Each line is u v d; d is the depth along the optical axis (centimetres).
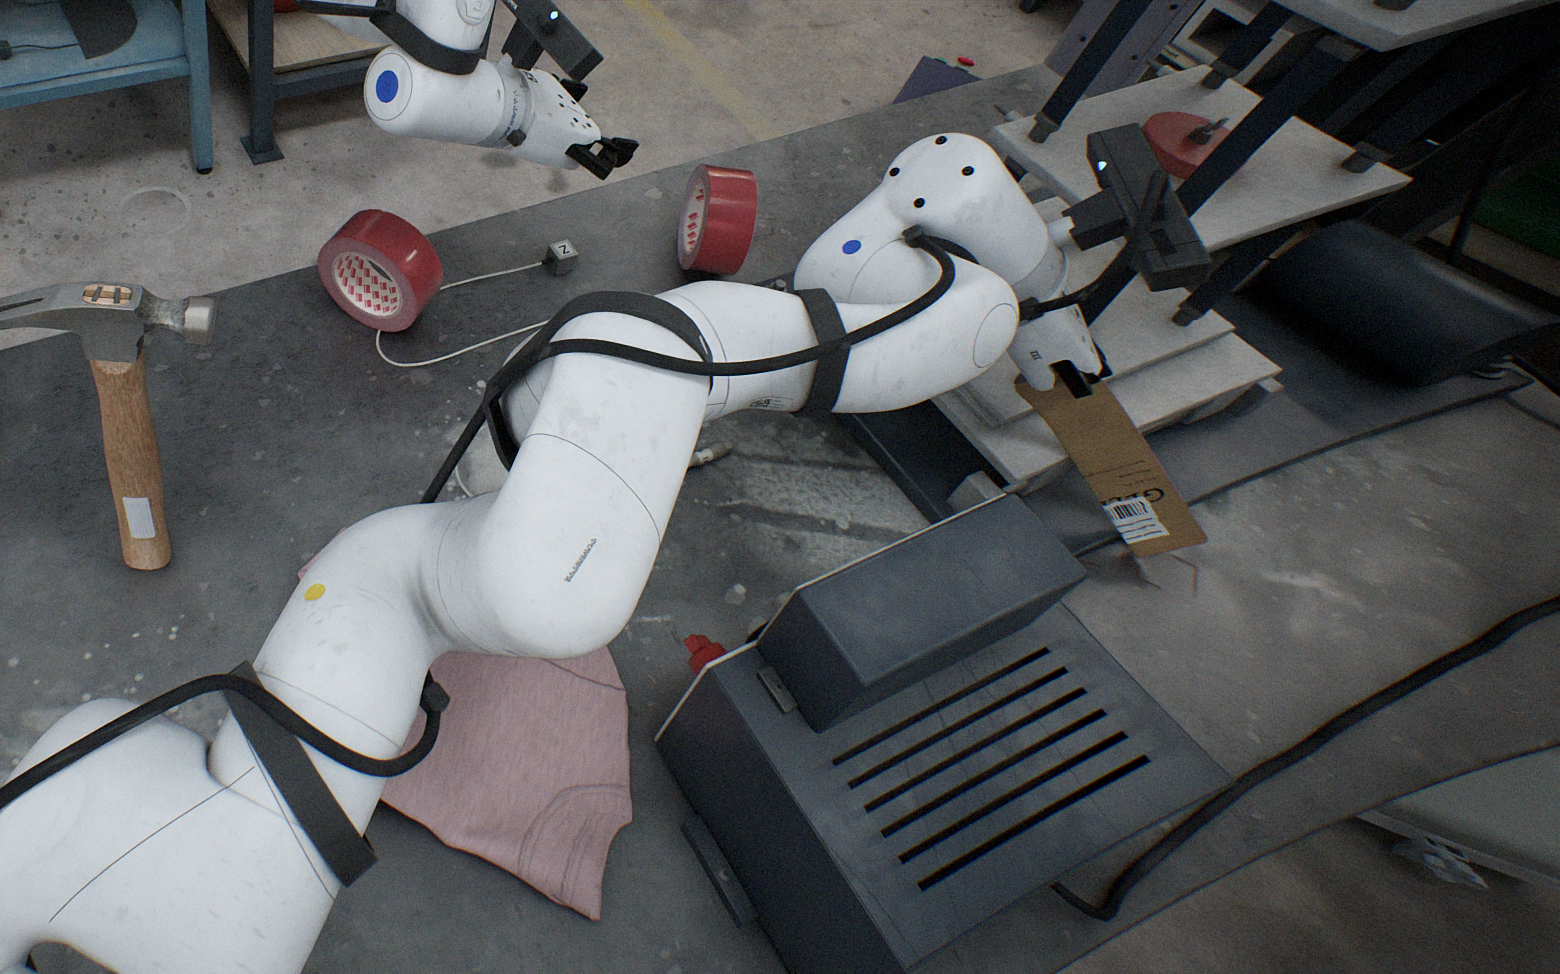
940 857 71.0
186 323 69.1
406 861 80.6
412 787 81.3
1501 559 111.3
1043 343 81.3
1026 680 79.6
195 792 50.1
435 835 82.0
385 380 109.0
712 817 82.5
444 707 58.1
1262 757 94.8
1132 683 80.6
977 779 77.6
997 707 81.2
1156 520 103.0
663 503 54.2
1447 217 137.9
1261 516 110.8
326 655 52.8
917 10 310.0
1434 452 118.9
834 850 70.4
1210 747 94.6
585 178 247.7
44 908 48.9
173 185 230.9
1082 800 74.7
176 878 48.0
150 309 69.2
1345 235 121.4
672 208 131.0
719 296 67.4
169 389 105.4
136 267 214.7
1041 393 95.1
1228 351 112.2
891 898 69.1
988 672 79.6
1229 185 93.8
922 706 77.3
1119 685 80.4
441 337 113.6
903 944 67.6
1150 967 155.8
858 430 110.4
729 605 97.1
